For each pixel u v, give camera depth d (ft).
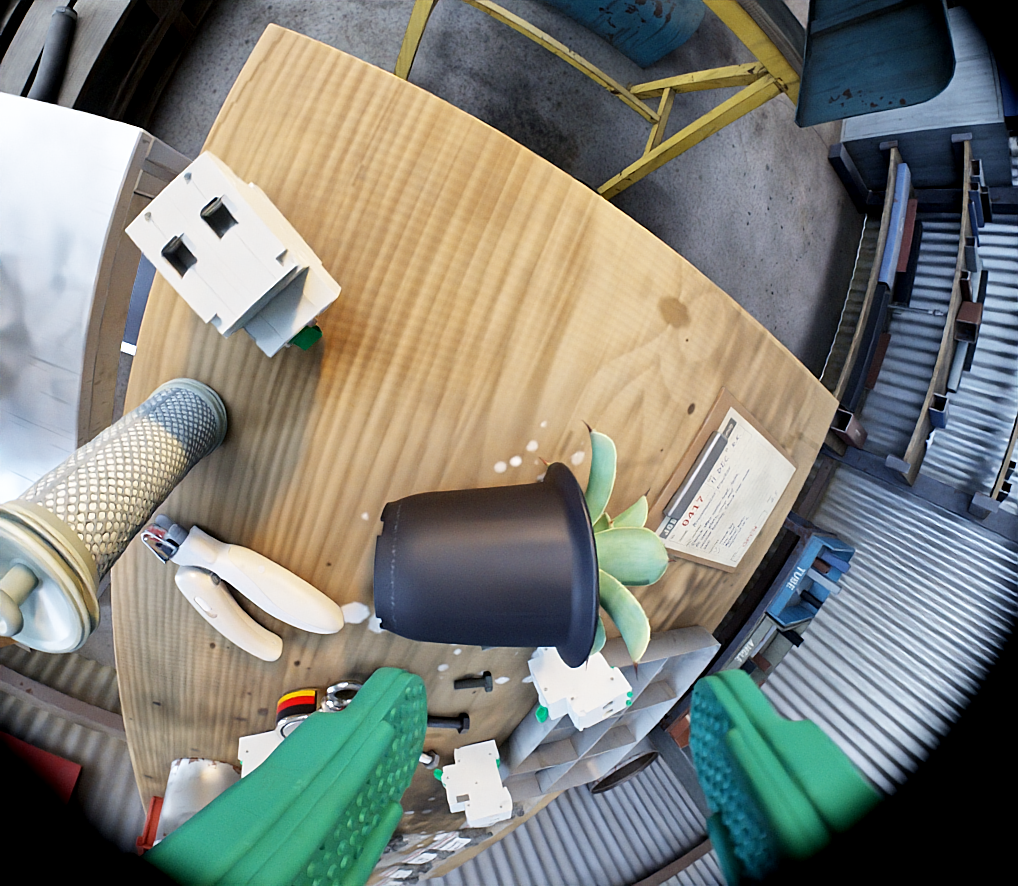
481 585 0.513
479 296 0.715
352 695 0.857
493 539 0.550
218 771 0.758
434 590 0.512
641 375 0.872
